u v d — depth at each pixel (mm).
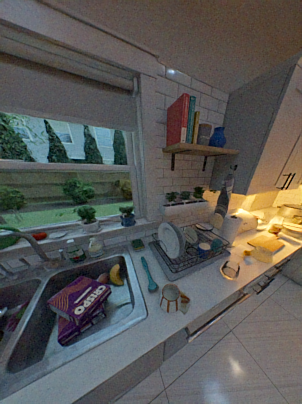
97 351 351
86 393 287
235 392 677
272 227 1020
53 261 620
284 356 812
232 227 777
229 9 553
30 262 659
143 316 434
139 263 681
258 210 1647
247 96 649
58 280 618
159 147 689
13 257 611
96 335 383
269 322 994
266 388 691
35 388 290
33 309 451
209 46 582
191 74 602
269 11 629
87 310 478
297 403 648
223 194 875
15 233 471
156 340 376
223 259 724
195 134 575
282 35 718
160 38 496
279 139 668
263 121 609
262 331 937
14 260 619
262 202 1648
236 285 561
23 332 392
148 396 659
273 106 565
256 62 722
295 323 991
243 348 845
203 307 469
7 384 294
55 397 279
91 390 293
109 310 578
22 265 649
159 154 705
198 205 915
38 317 462
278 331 939
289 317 1031
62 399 277
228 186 769
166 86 572
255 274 623
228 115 759
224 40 599
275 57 762
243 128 697
